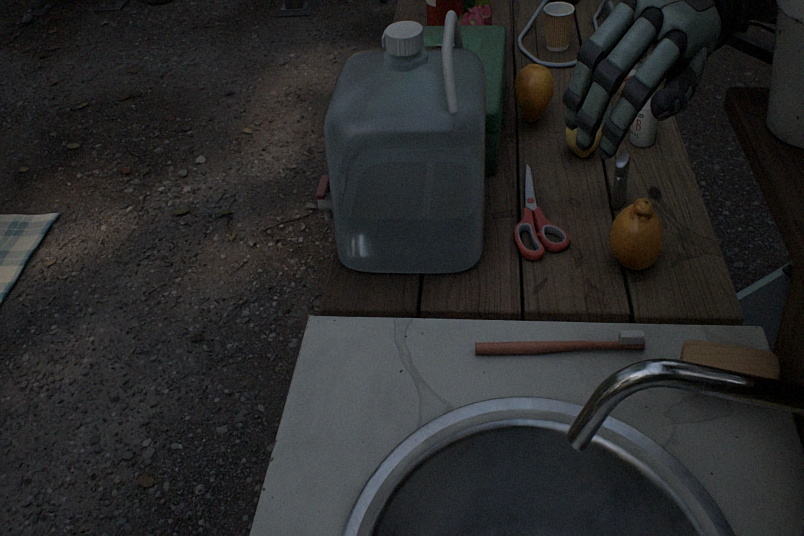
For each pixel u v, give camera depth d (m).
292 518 0.670
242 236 2.610
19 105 3.525
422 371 0.789
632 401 0.739
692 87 0.532
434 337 0.826
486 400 0.751
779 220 0.517
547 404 0.743
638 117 1.180
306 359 0.816
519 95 1.245
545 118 1.295
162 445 1.944
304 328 2.235
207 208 2.754
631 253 0.953
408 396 0.765
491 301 0.959
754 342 0.784
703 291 0.943
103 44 3.995
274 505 0.682
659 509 0.676
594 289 0.962
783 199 0.516
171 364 2.166
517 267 1.006
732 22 0.596
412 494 0.705
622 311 0.929
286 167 2.931
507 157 1.212
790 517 0.631
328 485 0.693
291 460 0.717
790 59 0.536
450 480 0.732
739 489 0.657
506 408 0.744
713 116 2.956
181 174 2.928
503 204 1.116
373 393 0.772
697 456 0.686
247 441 1.935
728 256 2.330
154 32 4.059
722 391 0.477
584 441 0.513
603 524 0.728
